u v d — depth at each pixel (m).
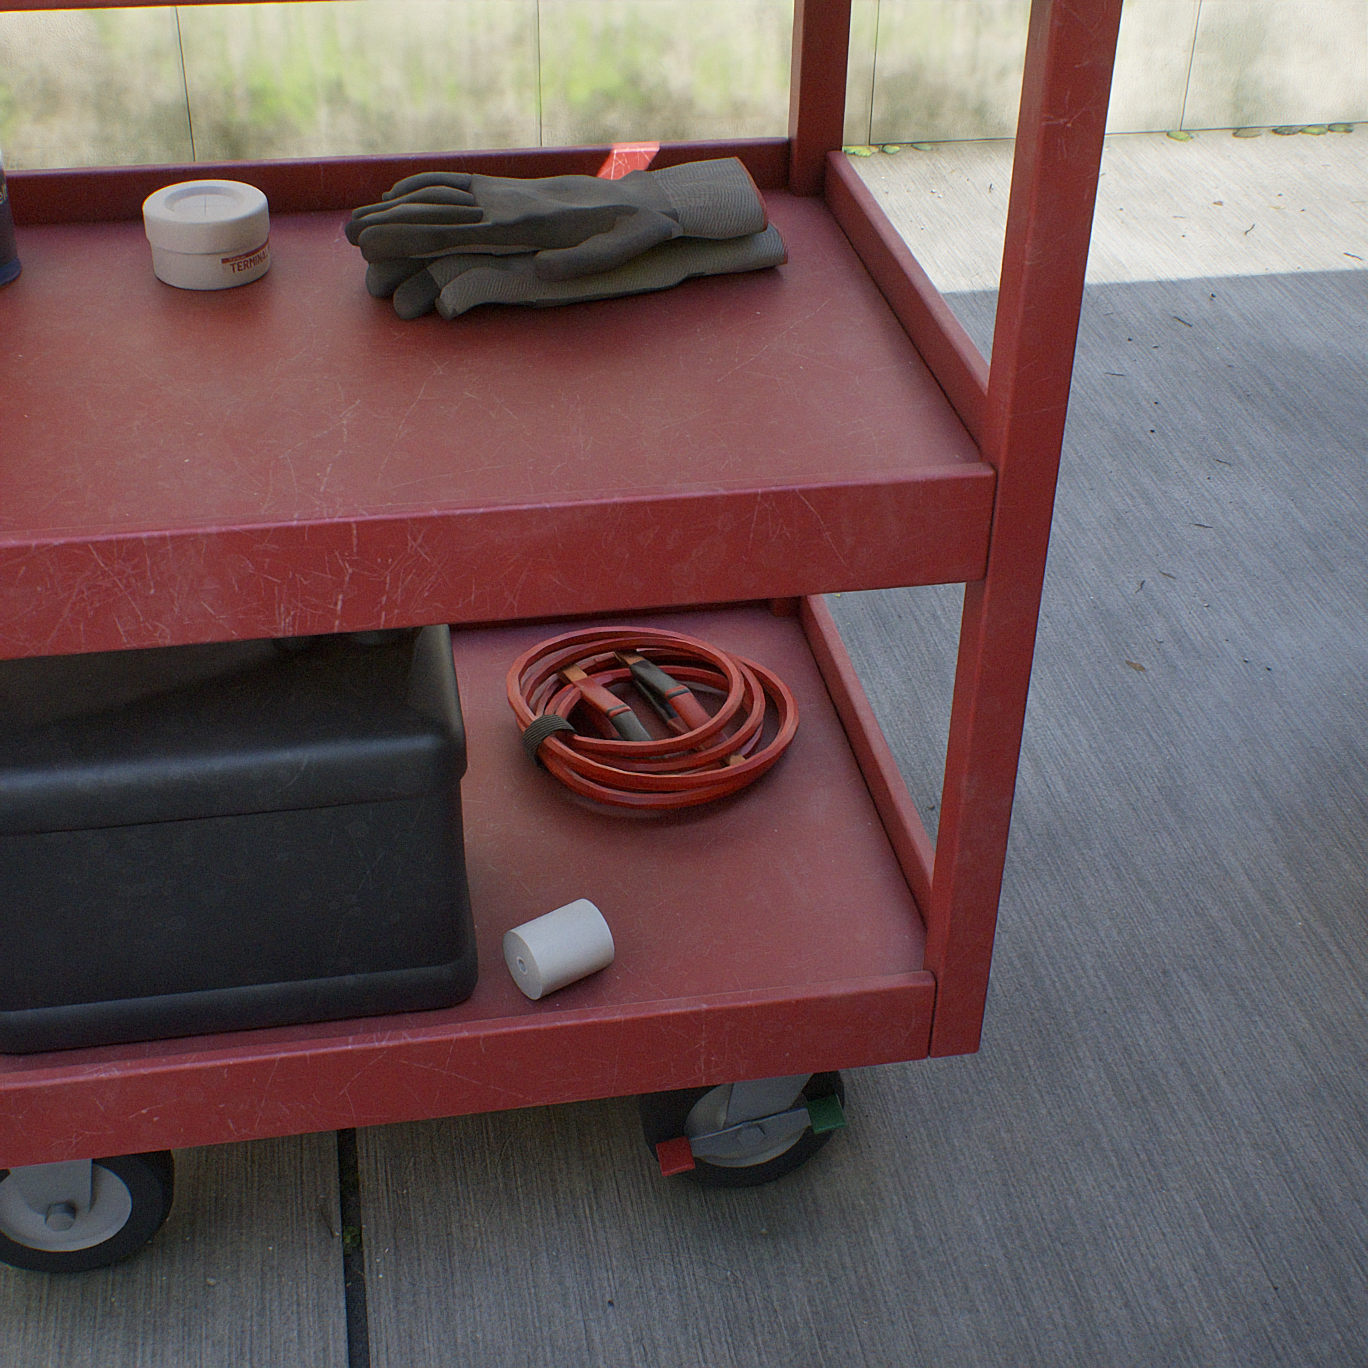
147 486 0.971
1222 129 2.879
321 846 1.056
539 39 2.635
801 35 1.239
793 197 1.293
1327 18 2.813
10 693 1.046
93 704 1.031
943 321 1.072
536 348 1.104
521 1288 1.204
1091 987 1.426
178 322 1.123
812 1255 1.228
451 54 2.625
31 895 1.041
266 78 2.600
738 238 1.185
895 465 1.003
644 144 1.281
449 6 2.591
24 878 1.034
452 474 0.987
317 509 0.956
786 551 0.941
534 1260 1.220
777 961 1.172
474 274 1.123
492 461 0.998
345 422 1.029
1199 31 2.790
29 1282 1.200
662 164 1.285
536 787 1.302
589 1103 1.326
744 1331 1.182
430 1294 1.198
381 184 1.259
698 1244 1.232
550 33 2.633
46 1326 1.175
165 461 0.992
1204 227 2.585
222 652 1.059
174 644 0.911
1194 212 2.627
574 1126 1.309
